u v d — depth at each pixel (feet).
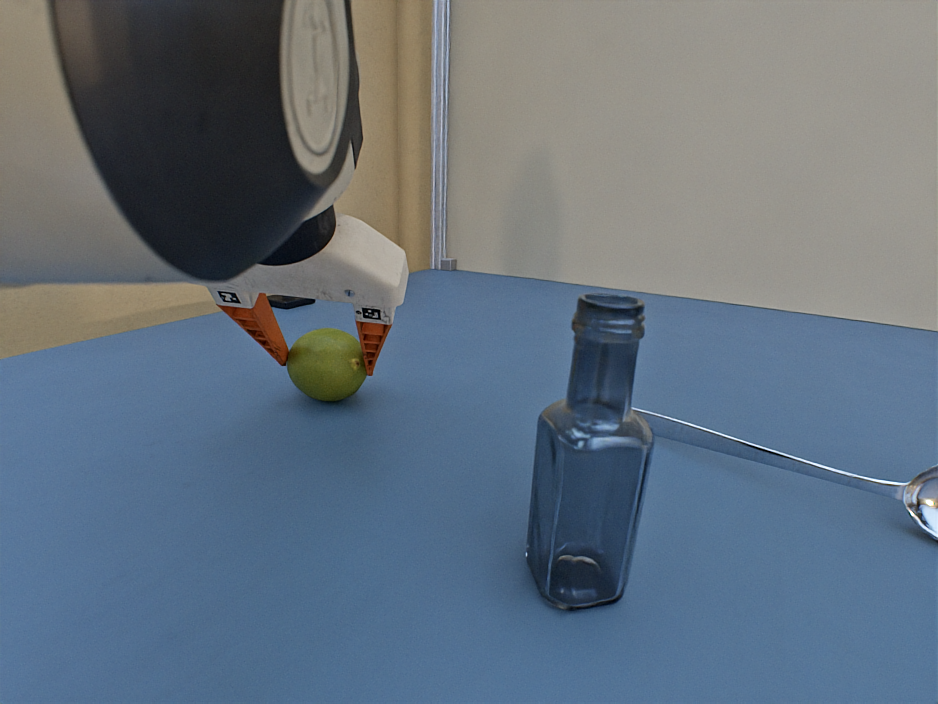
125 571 0.682
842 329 2.262
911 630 0.614
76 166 0.203
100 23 0.178
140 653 0.558
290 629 0.605
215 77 0.218
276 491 0.892
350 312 2.265
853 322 2.419
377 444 1.076
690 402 1.357
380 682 0.542
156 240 0.247
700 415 1.274
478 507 0.868
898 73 2.113
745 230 2.628
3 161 0.197
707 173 2.649
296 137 0.295
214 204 0.255
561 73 2.904
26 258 0.251
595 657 0.581
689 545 0.781
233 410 1.216
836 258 2.442
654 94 2.676
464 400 1.325
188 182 0.235
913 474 1.002
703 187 2.679
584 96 2.873
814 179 2.401
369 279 0.851
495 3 2.988
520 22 2.943
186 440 1.060
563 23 2.817
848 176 2.323
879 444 1.134
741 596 0.677
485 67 3.139
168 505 0.836
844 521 0.845
